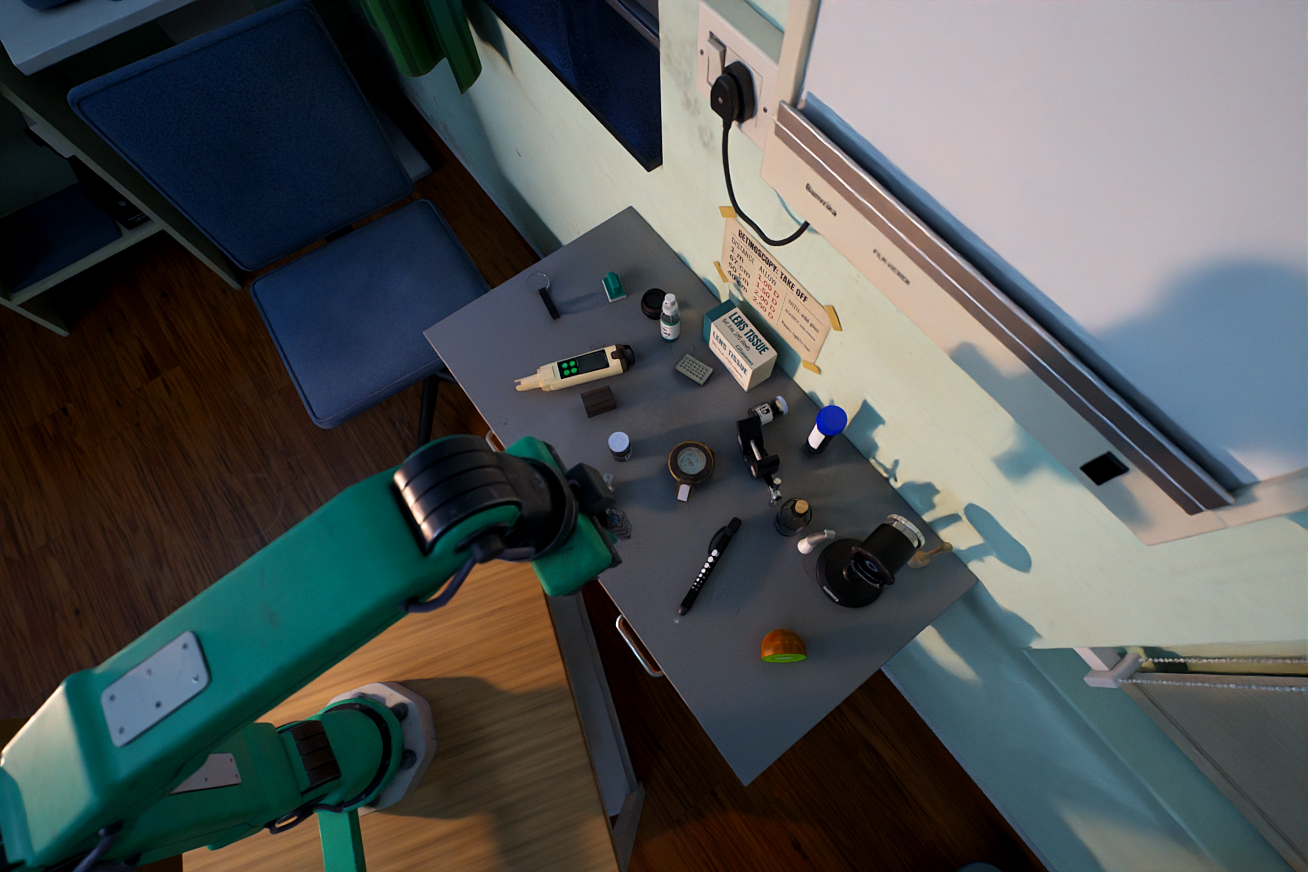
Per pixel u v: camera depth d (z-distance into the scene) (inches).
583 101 33.76
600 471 32.99
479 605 37.35
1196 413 12.64
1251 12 8.45
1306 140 8.77
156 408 69.29
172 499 65.53
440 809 33.58
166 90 40.13
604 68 34.26
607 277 36.86
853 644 29.74
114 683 12.50
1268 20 8.36
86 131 59.48
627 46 34.83
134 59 68.60
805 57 15.55
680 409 34.19
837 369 29.97
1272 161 9.22
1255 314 10.64
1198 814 28.90
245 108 43.35
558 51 34.77
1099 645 25.62
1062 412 15.21
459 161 75.23
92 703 12.55
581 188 45.39
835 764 55.90
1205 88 9.36
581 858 32.69
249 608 12.27
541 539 15.25
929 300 16.76
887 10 12.98
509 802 33.65
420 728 33.37
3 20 48.31
